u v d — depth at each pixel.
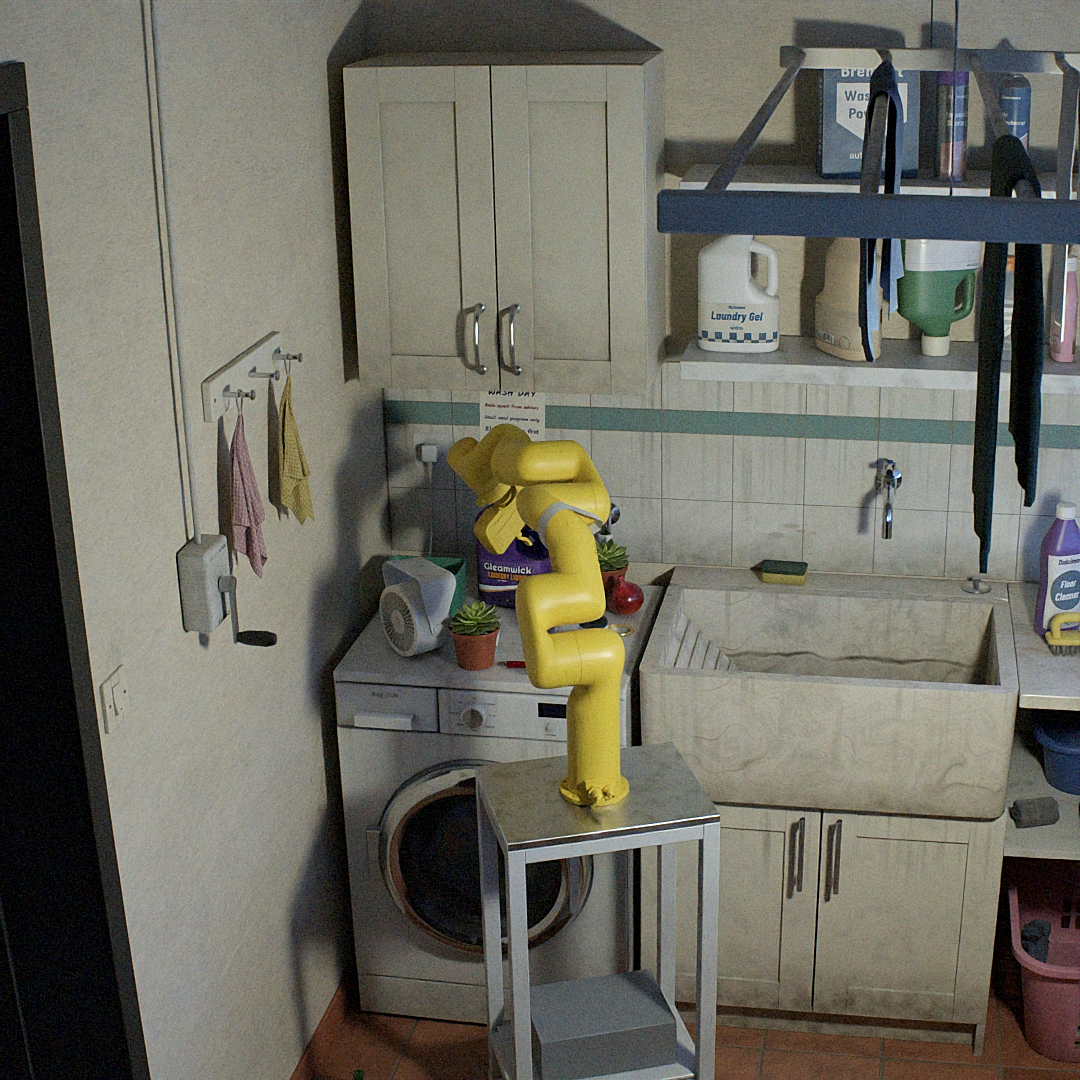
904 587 3.833
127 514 2.671
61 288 2.413
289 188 3.307
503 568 3.823
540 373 3.572
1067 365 3.491
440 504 4.044
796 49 2.692
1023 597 3.762
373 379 3.646
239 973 3.226
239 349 3.100
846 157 3.432
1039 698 3.312
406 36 3.693
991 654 3.674
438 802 3.589
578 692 3.112
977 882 3.514
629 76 3.330
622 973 3.454
